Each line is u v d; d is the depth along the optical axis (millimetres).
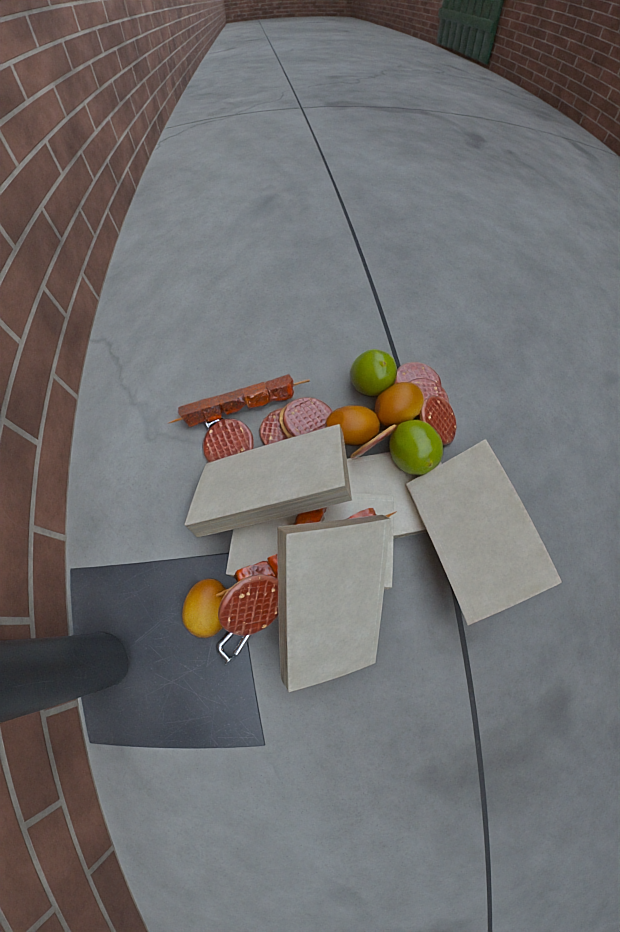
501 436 484
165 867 289
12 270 323
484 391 507
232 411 473
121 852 291
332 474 358
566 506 452
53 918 138
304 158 738
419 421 420
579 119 1069
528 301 574
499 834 310
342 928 261
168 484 458
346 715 372
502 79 1341
